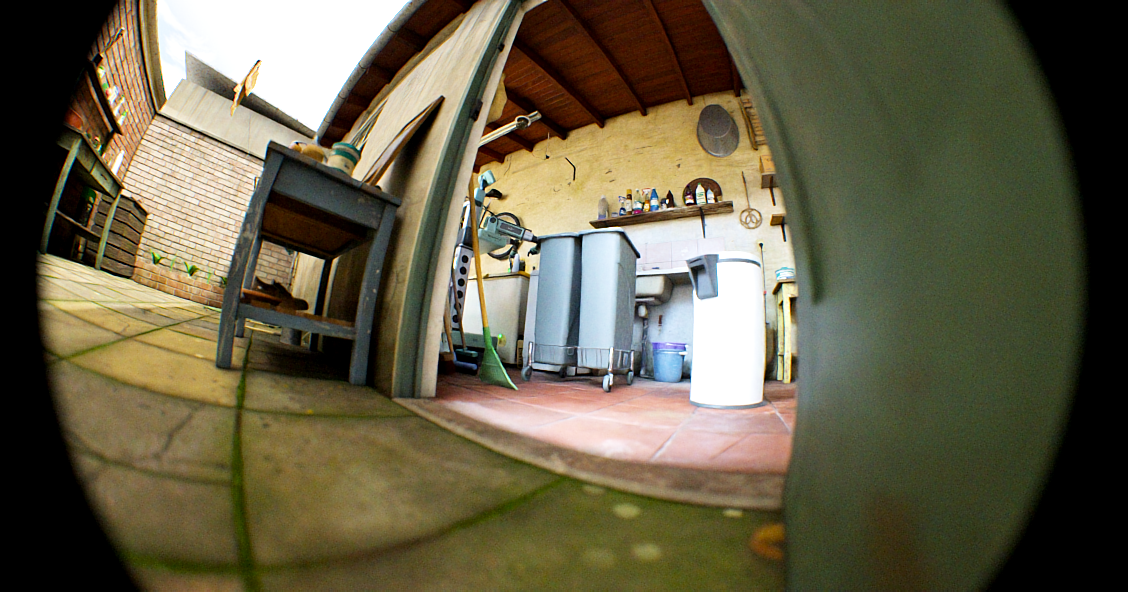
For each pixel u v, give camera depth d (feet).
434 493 0.870
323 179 2.173
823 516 0.287
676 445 1.726
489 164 15.864
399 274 2.714
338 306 3.833
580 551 0.636
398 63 7.049
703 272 3.553
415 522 0.650
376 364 2.627
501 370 4.028
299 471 0.661
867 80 0.179
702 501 0.907
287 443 0.810
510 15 3.755
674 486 1.064
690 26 6.183
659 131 10.379
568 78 9.137
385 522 0.597
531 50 7.544
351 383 2.358
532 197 13.162
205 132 4.810
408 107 4.512
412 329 2.483
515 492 1.005
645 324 8.872
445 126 3.094
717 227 8.449
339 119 9.000
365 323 2.532
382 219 2.740
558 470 1.281
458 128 2.998
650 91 9.806
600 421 2.464
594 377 7.433
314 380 2.056
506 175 14.681
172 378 0.619
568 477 1.223
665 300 8.371
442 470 1.093
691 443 1.750
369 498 0.696
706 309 3.477
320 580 0.267
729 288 3.297
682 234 9.044
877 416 0.205
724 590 0.390
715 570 0.480
